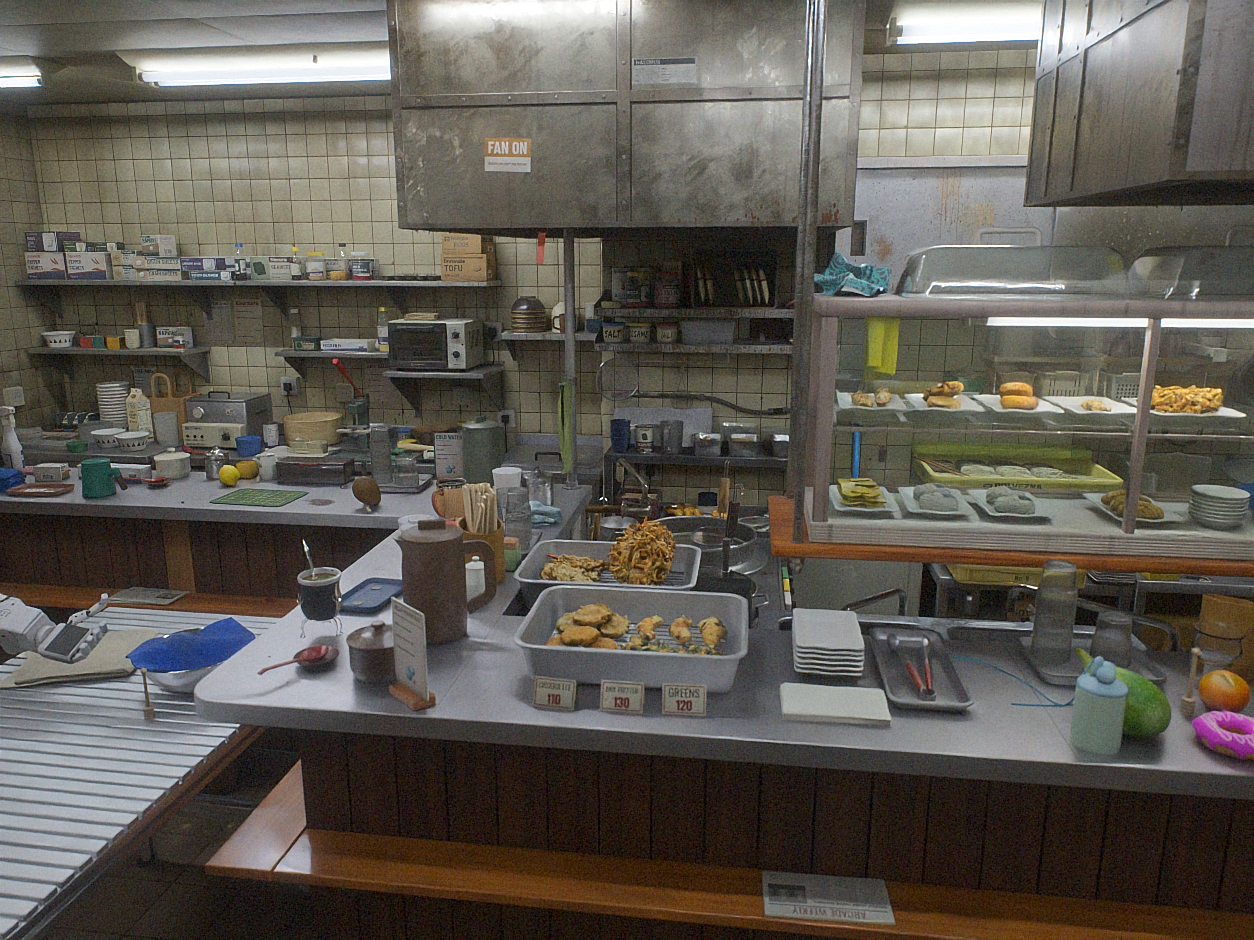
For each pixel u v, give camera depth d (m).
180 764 1.691
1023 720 1.441
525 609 2.002
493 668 1.625
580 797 1.600
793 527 1.750
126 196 4.469
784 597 2.763
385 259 4.356
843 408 1.742
